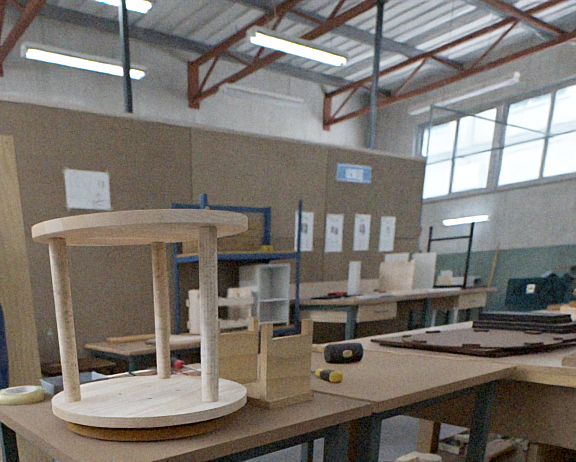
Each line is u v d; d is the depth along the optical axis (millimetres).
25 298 2350
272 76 6642
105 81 5488
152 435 827
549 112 6091
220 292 3794
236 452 832
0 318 2306
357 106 7588
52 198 2965
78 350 3277
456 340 1615
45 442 872
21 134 2795
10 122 2751
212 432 866
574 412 1312
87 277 3196
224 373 1130
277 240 3980
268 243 3900
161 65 5788
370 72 6832
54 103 2848
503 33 5876
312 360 1558
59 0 4739
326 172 4096
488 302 6989
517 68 6190
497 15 5229
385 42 5824
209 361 843
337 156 4121
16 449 1284
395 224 4720
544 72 5980
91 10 4929
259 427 882
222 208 3614
